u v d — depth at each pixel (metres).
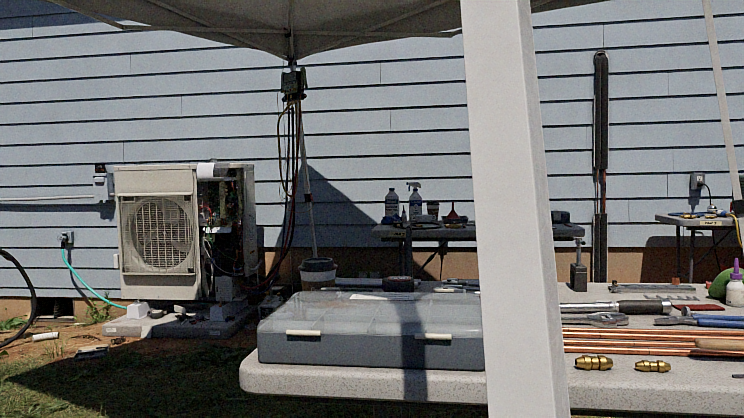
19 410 2.397
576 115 3.814
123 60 4.343
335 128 4.098
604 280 3.807
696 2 3.639
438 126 3.972
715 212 3.406
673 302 1.279
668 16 3.668
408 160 4.033
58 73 4.439
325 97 4.097
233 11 3.232
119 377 2.858
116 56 4.353
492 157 0.259
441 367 0.874
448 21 3.021
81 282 4.401
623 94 3.751
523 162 0.251
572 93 3.806
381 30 3.261
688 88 3.683
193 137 4.287
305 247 4.230
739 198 2.387
